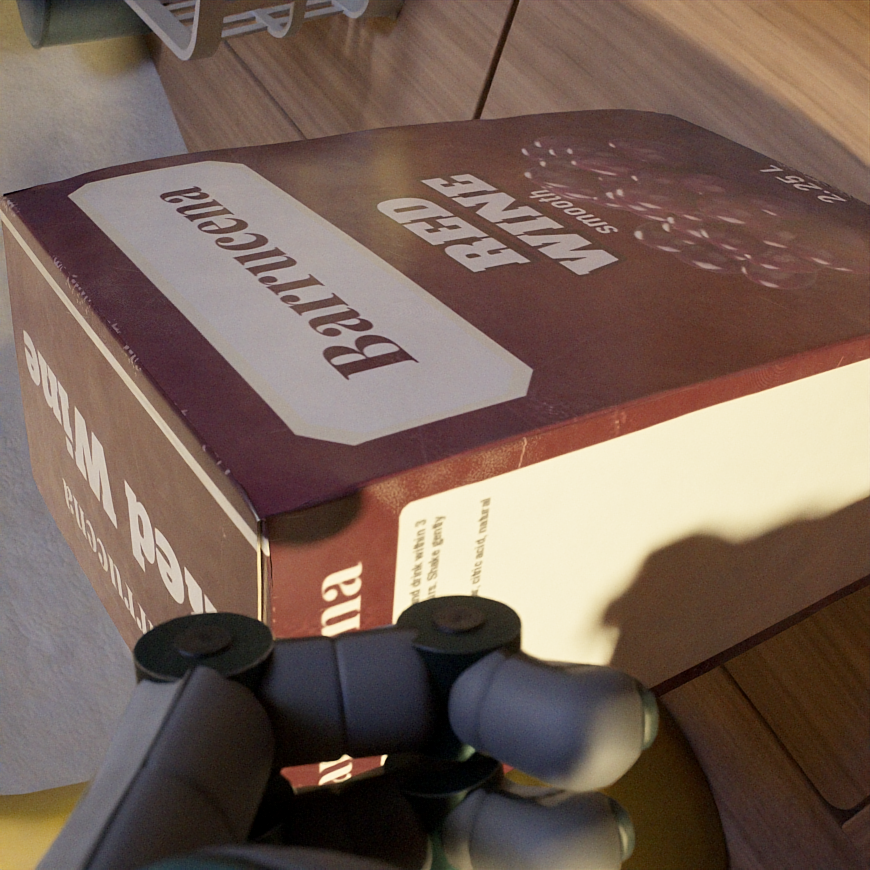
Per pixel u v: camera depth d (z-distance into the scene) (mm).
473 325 214
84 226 239
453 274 233
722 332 226
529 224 262
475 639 121
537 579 207
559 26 405
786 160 338
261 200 258
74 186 262
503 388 196
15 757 646
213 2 417
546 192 282
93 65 758
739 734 441
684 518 227
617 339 217
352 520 170
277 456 172
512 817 118
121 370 200
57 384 251
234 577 178
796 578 279
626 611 235
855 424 252
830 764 401
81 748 656
